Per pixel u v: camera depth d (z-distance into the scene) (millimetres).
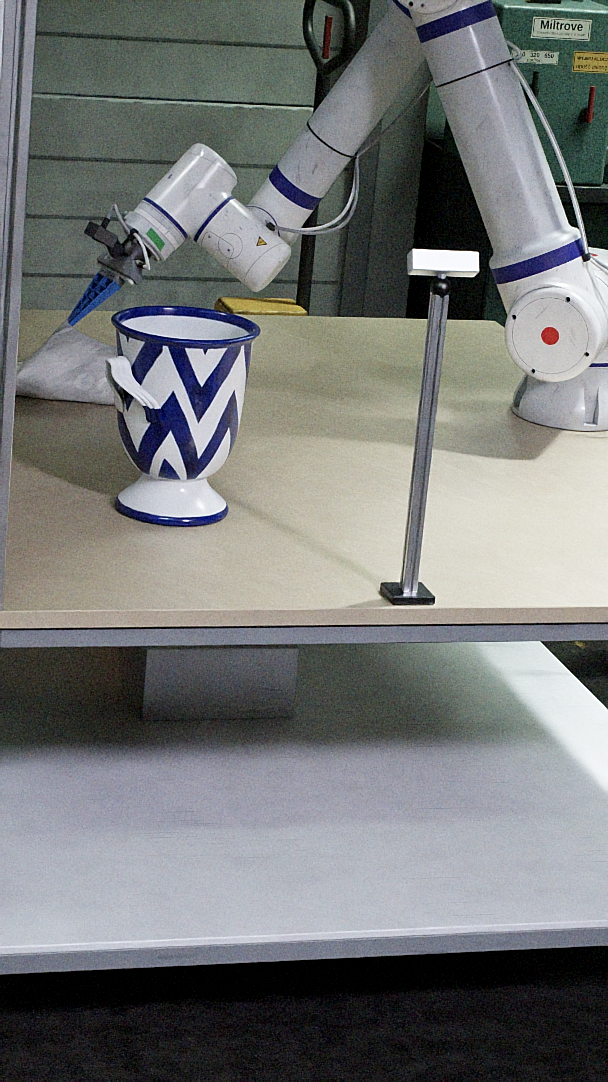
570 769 4281
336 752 4261
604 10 6297
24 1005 3830
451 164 6529
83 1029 3777
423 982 4011
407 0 4172
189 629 3433
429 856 3907
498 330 5121
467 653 4765
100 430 4186
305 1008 3898
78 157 6390
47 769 4089
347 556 3683
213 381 3674
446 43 4186
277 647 4339
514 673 4687
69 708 4339
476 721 4448
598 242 6357
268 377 4607
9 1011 3808
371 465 4134
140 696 4321
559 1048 3851
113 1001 3865
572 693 4617
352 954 3659
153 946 3569
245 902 3703
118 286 4408
